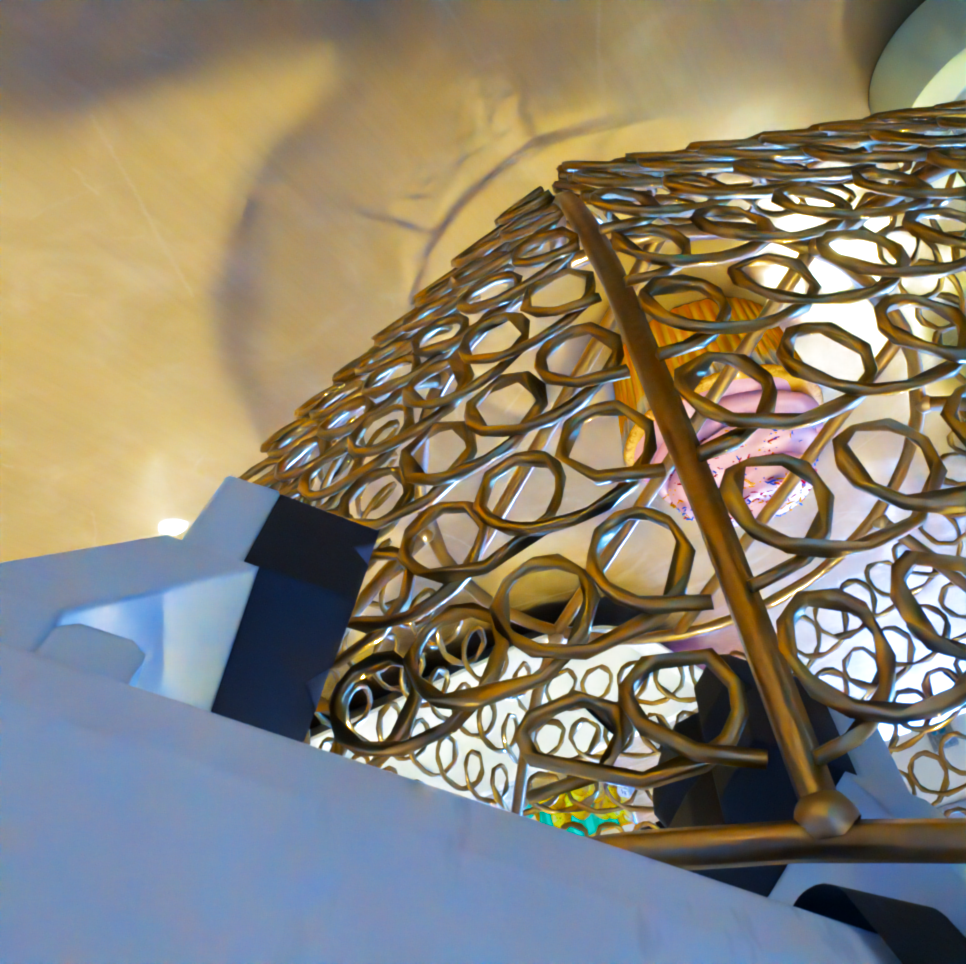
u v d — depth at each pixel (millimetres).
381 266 298
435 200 282
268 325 308
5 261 270
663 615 91
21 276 275
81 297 285
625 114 272
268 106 249
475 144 270
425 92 254
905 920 62
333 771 56
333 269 295
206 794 51
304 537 96
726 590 91
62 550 379
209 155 256
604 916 53
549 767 85
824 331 109
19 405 314
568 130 272
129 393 319
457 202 284
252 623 91
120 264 278
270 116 251
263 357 318
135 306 291
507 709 583
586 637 94
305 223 280
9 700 51
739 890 60
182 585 81
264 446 186
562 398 245
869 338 373
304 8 231
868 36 267
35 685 53
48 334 293
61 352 300
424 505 118
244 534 92
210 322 302
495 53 249
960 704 78
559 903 53
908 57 263
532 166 279
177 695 88
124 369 311
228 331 306
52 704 52
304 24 234
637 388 336
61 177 253
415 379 139
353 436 140
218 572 85
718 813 99
